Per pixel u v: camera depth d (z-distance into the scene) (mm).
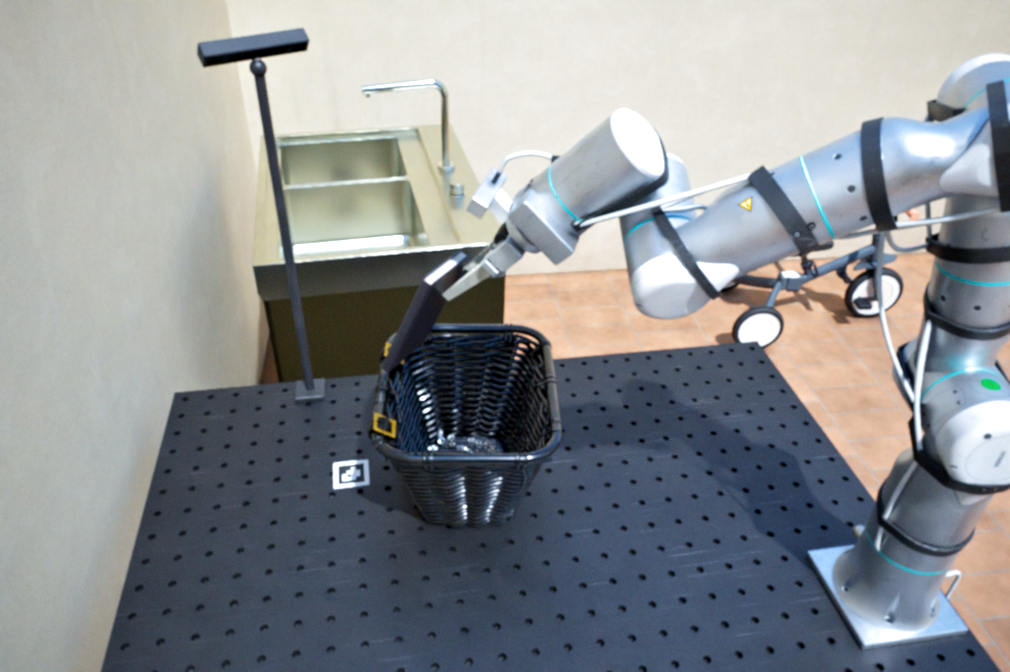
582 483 1413
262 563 1255
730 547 1302
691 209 930
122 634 1147
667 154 1001
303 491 1383
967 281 917
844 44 3057
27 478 1075
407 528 1320
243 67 2792
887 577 1137
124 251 1514
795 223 844
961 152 773
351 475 1417
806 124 3242
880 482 2490
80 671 1201
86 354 1301
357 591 1216
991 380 982
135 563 1250
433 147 2323
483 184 1029
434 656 1129
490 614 1188
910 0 2989
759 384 1658
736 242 877
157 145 1771
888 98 3223
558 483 1412
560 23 2856
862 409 2780
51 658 1111
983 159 758
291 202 2152
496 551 1285
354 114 2950
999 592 2158
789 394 1633
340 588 1220
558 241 979
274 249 1850
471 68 2908
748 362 1720
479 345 1431
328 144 2406
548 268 3488
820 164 834
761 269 3567
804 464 1465
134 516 1475
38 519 1099
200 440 1482
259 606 1190
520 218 975
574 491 1397
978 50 3152
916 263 3644
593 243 3443
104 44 1478
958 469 966
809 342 3107
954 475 977
